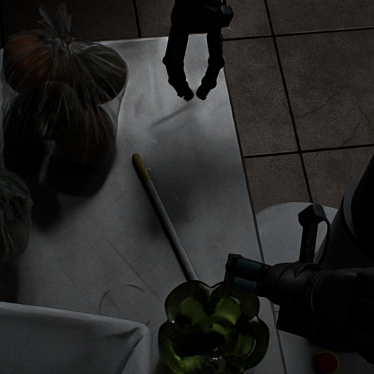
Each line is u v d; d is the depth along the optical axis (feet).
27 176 3.805
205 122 3.976
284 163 7.215
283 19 7.780
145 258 3.698
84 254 3.684
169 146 3.914
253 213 3.824
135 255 3.700
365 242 4.758
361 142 7.349
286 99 7.459
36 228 3.714
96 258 3.681
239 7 7.794
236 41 7.651
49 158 3.847
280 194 7.102
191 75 4.067
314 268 2.775
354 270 2.661
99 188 3.808
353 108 7.473
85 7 7.671
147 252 3.709
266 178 7.149
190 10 3.389
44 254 3.671
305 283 2.737
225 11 3.248
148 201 3.802
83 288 3.626
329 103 7.475
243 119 7.350
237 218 3.802
